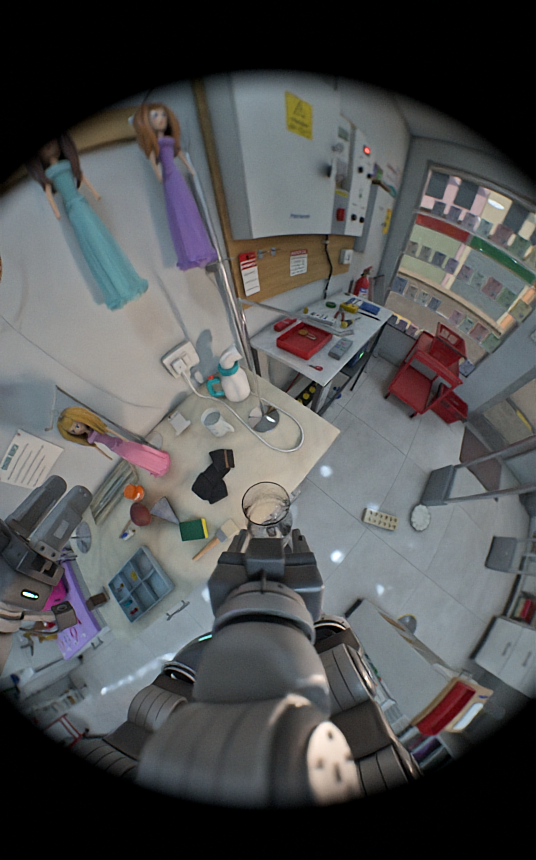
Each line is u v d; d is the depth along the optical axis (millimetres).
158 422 581
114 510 450
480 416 1147
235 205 190
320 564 1012
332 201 244
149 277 248
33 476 226
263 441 512
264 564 104
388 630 460
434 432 1329
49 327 143
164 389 517
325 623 201
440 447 1259
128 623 278
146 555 366
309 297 735
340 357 564
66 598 271
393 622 624
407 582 841
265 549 118
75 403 283
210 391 538
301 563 123
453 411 1175
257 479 472
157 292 291
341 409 1510
